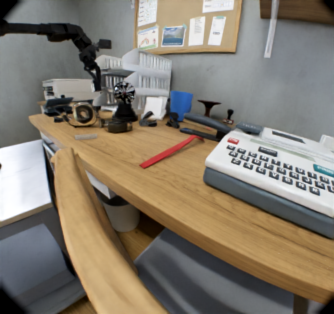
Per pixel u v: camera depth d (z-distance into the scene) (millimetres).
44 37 868
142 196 158
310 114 463
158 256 329
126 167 210
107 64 635
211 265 315
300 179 129
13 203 220
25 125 993
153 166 220
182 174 207
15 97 862
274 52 460
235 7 455
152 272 291
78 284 431
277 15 381
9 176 287
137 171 203
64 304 361
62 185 69
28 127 1019
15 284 300
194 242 131
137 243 779
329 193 109
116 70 514
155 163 230
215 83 640
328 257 89
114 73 631
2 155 371
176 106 500
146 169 211
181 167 225
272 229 124
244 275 289
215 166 165
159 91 690
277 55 458
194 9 542
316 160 158
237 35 498
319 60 379
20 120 947
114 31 853
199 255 339
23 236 464
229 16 483
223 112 669
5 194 234
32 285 320
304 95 454
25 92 914
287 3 301
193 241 131
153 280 275
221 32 527
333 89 384
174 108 507
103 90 603
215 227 127
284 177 131
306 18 335
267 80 514
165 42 683
